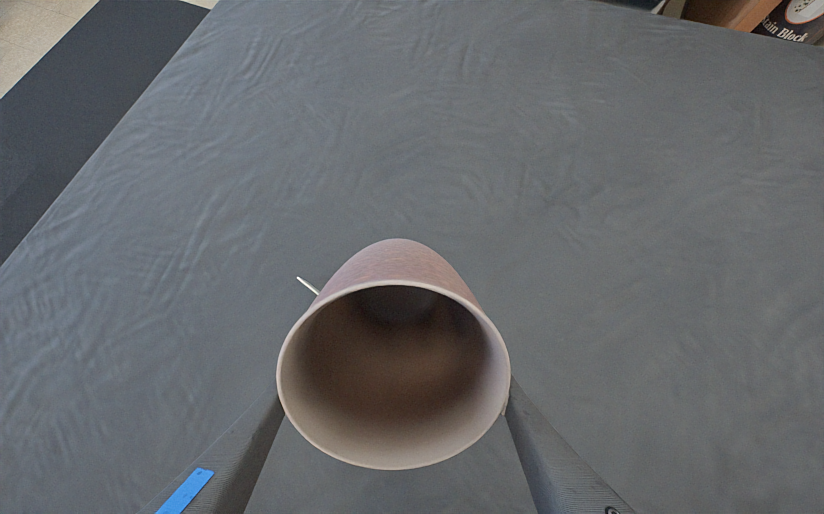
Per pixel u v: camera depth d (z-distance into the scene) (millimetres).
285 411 97
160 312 319
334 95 388
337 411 118
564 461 78
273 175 359
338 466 264
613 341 277
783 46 358
